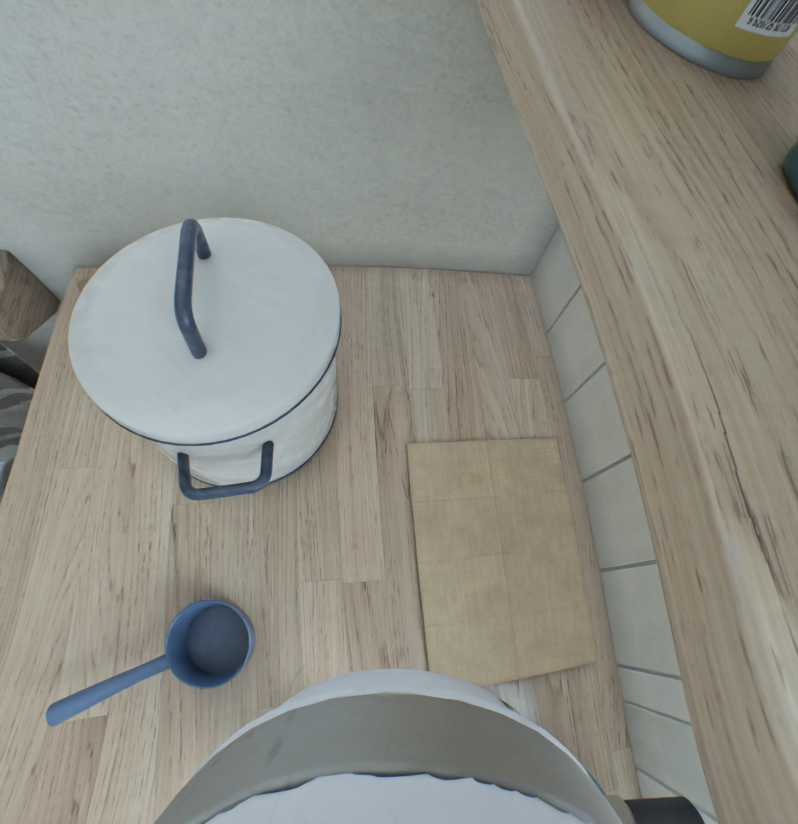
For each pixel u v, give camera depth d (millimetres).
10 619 320
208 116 334
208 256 298
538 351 547
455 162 415
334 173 410
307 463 431
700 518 78
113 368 254
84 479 374
